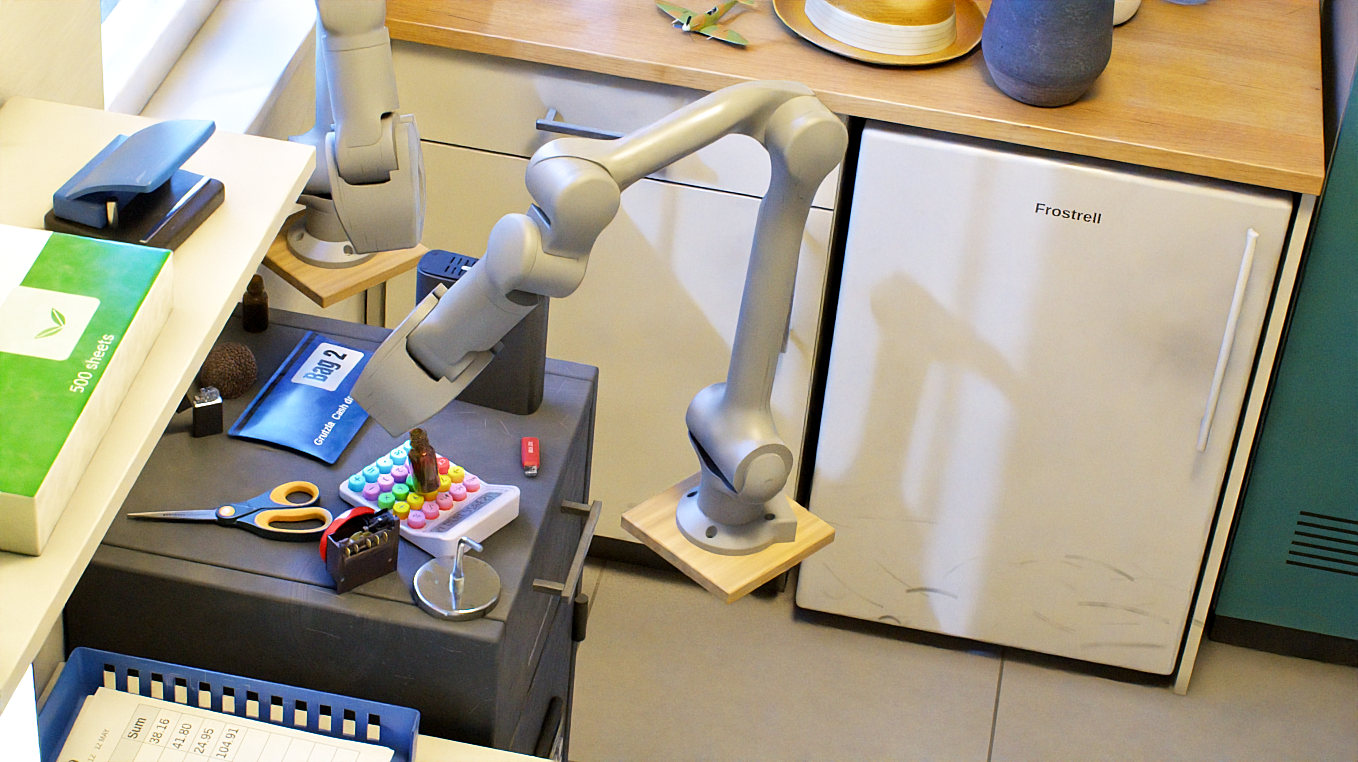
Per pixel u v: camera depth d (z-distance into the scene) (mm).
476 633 2530
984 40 3338
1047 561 3710
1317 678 3878
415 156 2572
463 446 2759
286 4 3090
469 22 3401
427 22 3392
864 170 3408
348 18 2510
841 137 2394
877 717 3734
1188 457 3567
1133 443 3571
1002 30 3296
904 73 3390
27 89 2271
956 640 3880
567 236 2317
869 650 3846
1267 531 3745
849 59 3407
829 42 3431
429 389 2433
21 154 2146
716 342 3611
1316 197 3488
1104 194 3362
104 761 2476
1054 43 3267
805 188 2414
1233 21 3586
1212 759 3722
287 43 3017
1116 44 3503
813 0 3459
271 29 3040
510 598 2575
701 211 3496
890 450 3651
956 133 3386
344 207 2561
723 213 3491
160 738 2507
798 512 2691
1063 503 3648
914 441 3635
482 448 2759
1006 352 3525
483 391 2805
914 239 3452
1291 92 3440
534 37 3383
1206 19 3583
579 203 2297
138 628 2604
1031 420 3580
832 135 2386
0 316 1878
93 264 1940
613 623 3846
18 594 1722
